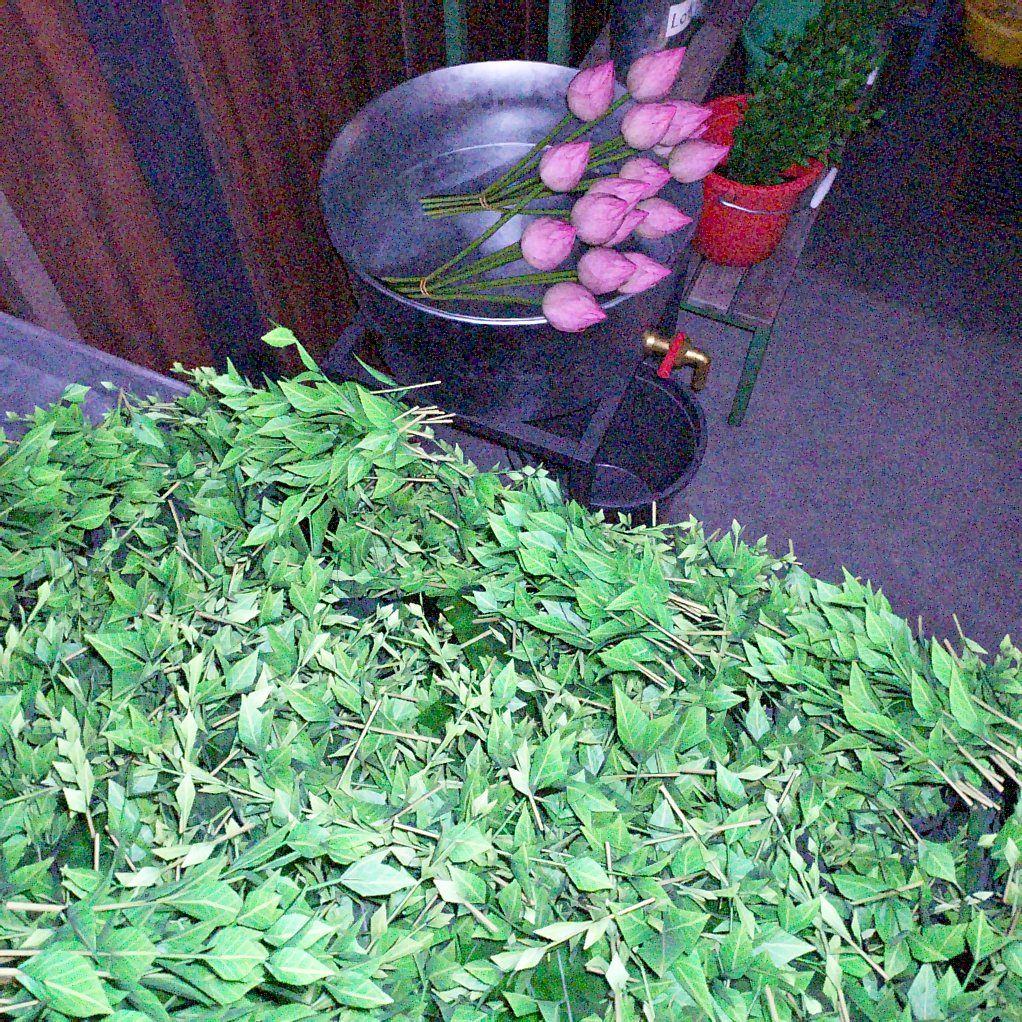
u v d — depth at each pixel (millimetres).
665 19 1377
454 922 374
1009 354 1989
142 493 534
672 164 1198
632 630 457
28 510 513
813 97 1495
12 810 402
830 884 430
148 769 374
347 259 1174
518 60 1368
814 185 1803
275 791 376
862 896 423
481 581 544
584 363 1244
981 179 2244
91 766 406
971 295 2070
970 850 453
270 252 1279
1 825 401
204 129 1060
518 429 1338
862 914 453
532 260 1060
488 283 1235
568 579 470
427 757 391
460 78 1375
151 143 957
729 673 543
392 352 1305
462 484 582
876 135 2327
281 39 1141
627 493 1814
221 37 1043
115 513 520
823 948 399
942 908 445
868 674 464
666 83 1159
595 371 1277
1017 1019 446
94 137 926
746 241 1630
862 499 1813
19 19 805
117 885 348
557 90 1390
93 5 843
